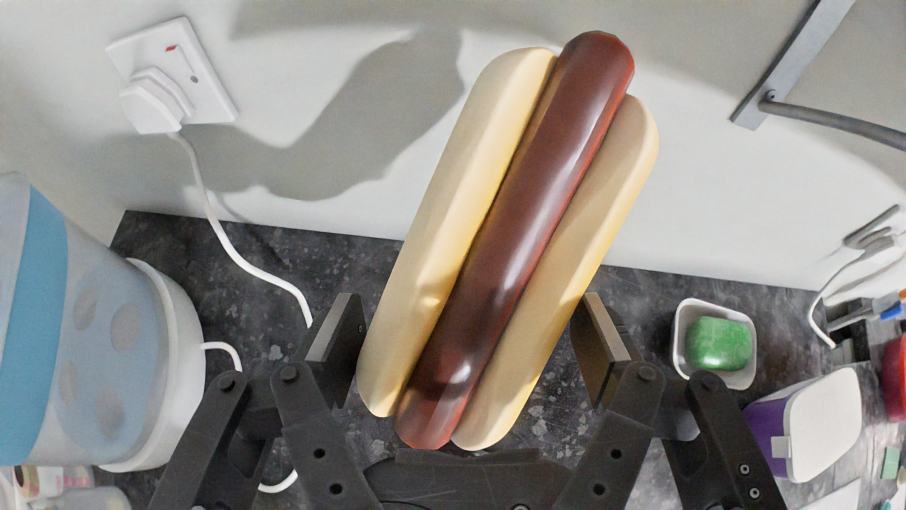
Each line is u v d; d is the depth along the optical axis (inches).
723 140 6.89
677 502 10.00
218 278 13.17
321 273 13.53
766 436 9.32
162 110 6.12
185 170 10.66
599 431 2.46
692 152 7.54
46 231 4.81
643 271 14.14
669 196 9.36
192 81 6.32
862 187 6.41
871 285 12.33
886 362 11.41
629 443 2.32
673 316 13.31
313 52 6.26
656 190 9.23
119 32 4.81
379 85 7.09
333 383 3.69
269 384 3.34
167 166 10.43
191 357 10.30
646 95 6.35
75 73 5.50
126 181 11.59
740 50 4.67
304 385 3.14
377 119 8.10
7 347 2.90
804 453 7.53
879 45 2.78
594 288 13.73
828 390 8.48
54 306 4.65
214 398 2.84
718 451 2.28
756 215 9.27
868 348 12.50
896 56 2.65
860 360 13.01
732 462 2.11
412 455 2.60
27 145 8.26
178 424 9.12
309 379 3.22
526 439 11.24
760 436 9.66
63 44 4.39
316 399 3.00
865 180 6.11
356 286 13.38
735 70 5.11
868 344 12.58
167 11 4.72
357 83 7.06
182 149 9.45
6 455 2.32
